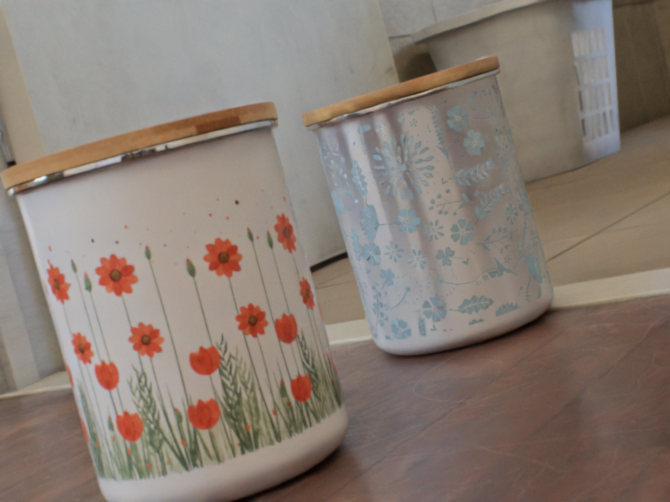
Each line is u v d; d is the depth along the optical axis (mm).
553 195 1630
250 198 505
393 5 2111
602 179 1678
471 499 424
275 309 507
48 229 503
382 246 706
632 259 874
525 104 1986
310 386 516
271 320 504
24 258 1116
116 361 497
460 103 691
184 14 1327
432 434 528
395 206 695
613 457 429
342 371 739
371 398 637
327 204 1514
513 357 644
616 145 2177
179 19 1317
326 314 1031
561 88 1993
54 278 510
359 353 788
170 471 496
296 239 532
